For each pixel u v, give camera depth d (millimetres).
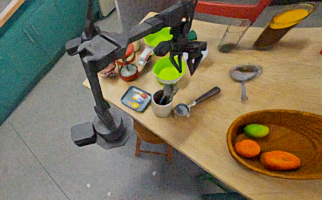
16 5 1424
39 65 2030
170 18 416
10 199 1831
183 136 658
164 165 1310
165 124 705
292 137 509
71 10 1819
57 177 1677
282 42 619
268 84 589
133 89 817
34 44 1814
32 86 2233
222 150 582
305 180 482
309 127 487
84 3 1859
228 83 644
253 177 522
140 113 768
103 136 747
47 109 2028
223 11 850
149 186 1307
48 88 2143
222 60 682
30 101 2205
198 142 626
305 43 593
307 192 474
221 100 635
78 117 1804
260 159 515
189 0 436
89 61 415
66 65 2151
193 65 534
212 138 609
